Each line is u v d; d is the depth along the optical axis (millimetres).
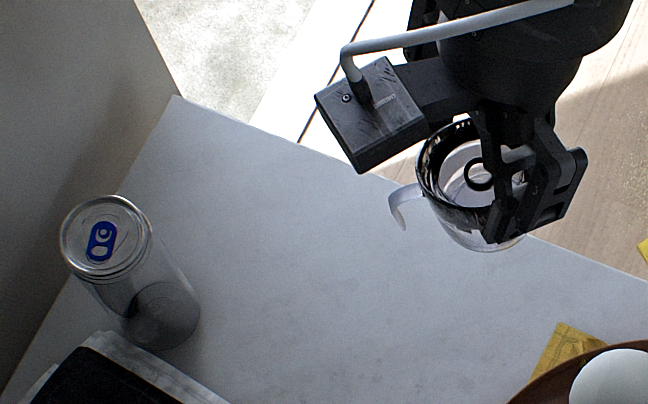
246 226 1141
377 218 1140
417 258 1128
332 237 1136
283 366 1101
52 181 1152
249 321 1114
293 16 2060
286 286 1123
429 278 1122
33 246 1162
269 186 1152
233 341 1109
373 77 761
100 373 1074
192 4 2070
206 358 1105
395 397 1091
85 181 1203
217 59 2039
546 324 1107
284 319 1114
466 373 1096
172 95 1182
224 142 1166
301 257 1131
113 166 1241
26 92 1066
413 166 1976
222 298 1121
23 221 1132
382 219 1140
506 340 1104
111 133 1215
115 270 961
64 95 1119
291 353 1105
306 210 1144
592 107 2000
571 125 1991
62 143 1144
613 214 1945
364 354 1103
